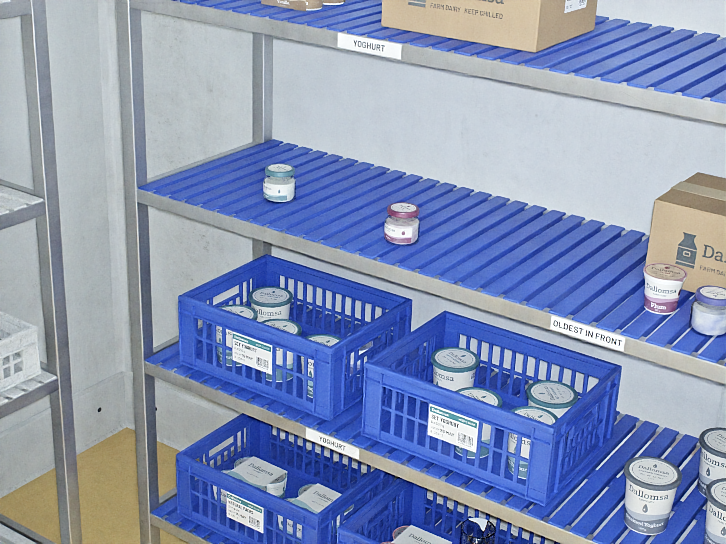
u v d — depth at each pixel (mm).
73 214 3134
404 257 2161
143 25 2991
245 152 2686
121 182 3215
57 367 2521
